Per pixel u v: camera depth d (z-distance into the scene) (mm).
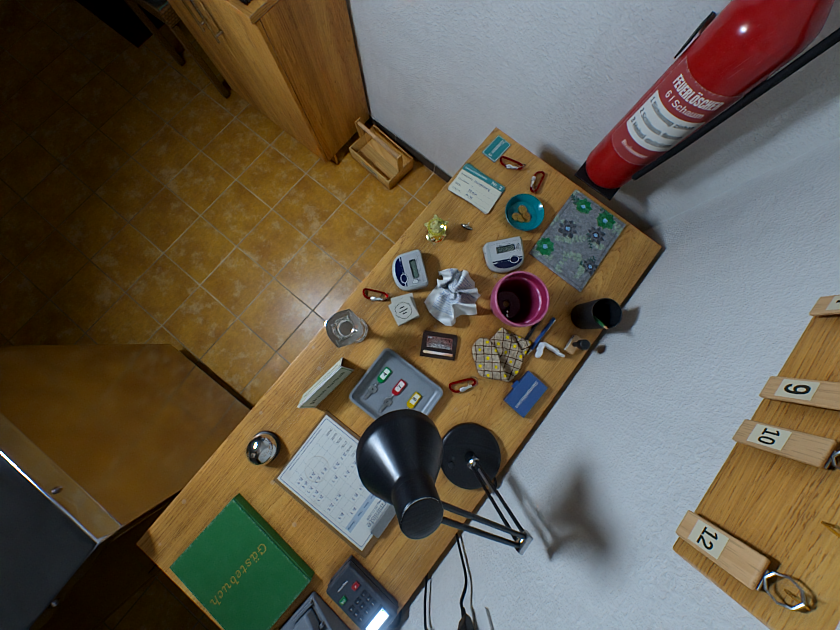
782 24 408
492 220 798
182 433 973
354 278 1548
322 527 685
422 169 1642
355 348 745
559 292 771
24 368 806
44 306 1512
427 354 738
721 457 353
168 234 1574
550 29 714
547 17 698
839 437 270
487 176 810
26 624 563
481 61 905
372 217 1598
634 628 312
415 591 697
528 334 746
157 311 1513
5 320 1500
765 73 460
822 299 348
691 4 534
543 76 817
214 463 703
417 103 1264
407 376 733
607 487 455
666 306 634
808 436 275
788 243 480
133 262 1550
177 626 1309
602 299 682
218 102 1692
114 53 1733
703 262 630
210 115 1679
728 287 524
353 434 712
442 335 743
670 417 446
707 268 606
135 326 1501
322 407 724
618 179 765
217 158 1641
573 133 895
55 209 1589
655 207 913
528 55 798
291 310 1520
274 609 636
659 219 937
